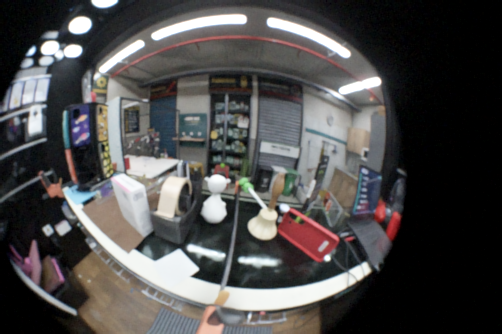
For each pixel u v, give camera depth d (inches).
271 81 67.90
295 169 84.38
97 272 23.78
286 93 66.96
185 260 7.37
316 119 62.82
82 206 11.09
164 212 8.53
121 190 8.24
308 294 2.47
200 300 4.34
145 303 19.29
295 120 72.79
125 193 7.81
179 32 31.06
